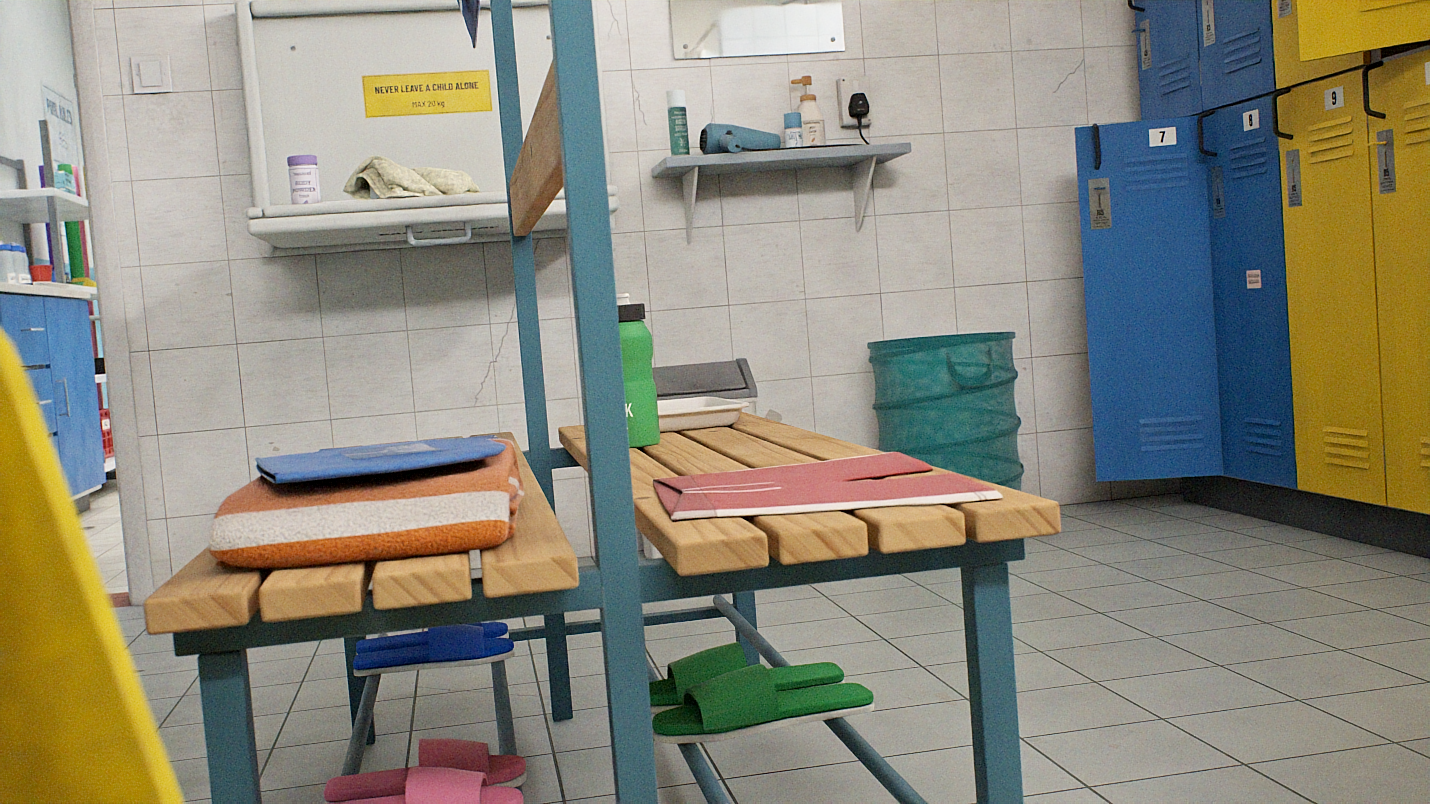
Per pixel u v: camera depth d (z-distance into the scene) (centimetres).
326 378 339.3
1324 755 168.9
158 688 249.4
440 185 296.7
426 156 336.5
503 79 203.6
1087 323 337.5
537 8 339.5
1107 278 335.9
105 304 328.6
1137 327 335.6
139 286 330.9
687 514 108.9
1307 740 174.7
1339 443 288.9
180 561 335.3
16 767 43.1
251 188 334.3
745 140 341.8
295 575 97.5
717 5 350.9
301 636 100.9
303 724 218.4
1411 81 257.9
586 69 102.5
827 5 355.8
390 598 95.4
